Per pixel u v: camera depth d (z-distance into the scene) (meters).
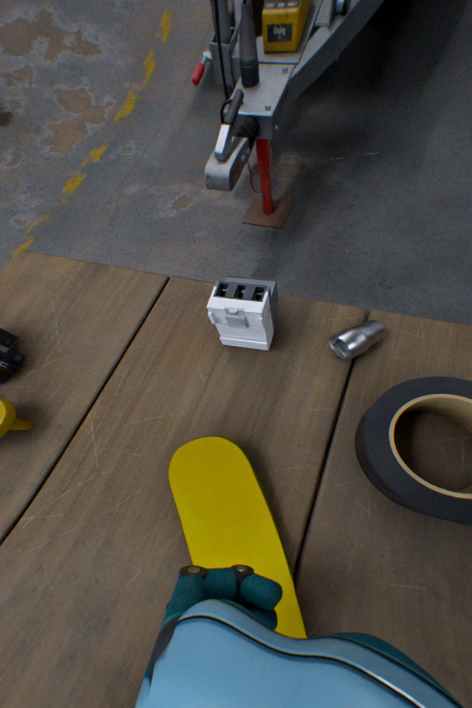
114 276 0.421
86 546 0.289
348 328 0.328
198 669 0.114
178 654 0.119
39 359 0.377
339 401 0.323
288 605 0.244
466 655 0.246
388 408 0.267
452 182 1.514
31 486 0.316
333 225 1.479
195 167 1.747
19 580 0.286
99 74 2.126
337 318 0.363
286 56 1.158
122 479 0.310
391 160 1.619
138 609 0.268
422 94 1.769
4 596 0.284
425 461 0.292
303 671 0.108
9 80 2.122
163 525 0.290
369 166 1.618
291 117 1.838
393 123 1.722
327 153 1.690
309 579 0.264
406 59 1.876
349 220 1.483
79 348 0.379
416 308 1.255
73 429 0.337
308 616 0.255
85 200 1.714
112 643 0.263
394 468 0.248
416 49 1.887
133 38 2.213
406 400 0.269
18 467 0.325
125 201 1.684
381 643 0.114
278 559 0.258
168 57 2.139
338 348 0.338
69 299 0.412
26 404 0.354
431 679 0.108
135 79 2.094
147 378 0.353
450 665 0.245
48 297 0.416
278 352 0.352
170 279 0.411
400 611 0.253
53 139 1.936
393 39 1.941
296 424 0.316
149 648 0.259
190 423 0.327
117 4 2.305
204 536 0.269
